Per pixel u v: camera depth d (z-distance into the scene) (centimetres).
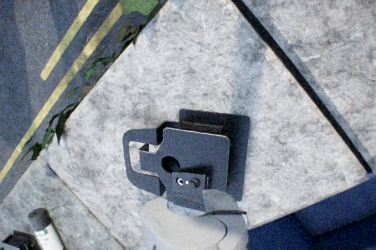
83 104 52.6
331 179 40.7
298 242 85.1
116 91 48.4
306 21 33.5
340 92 35.4
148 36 42.1
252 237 68.7
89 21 152.1
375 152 36.6
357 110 35.4
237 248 16.4
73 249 76.9
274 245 73.9
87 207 68.1
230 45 38.3
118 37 53.1
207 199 25.0
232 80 40.3
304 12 33.2
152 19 41.4
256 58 37.9
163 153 43.2
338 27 32.4
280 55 41.7
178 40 40.5
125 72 46.2
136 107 48.1
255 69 38.5
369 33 31.4
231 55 38.9
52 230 73.0
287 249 77.7
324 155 39.7
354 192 83.5
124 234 64.6
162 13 40.0
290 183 43.5
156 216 21.2
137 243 64.2
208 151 40.0
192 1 37.5
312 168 41.2
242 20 36.8
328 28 32.9
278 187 44.6
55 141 59.8
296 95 37.9
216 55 39.5
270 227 77.8
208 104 43.0
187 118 44.8
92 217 67.8
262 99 39.8
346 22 31.9
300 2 32.9
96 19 150.0
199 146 40.3
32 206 75.4
